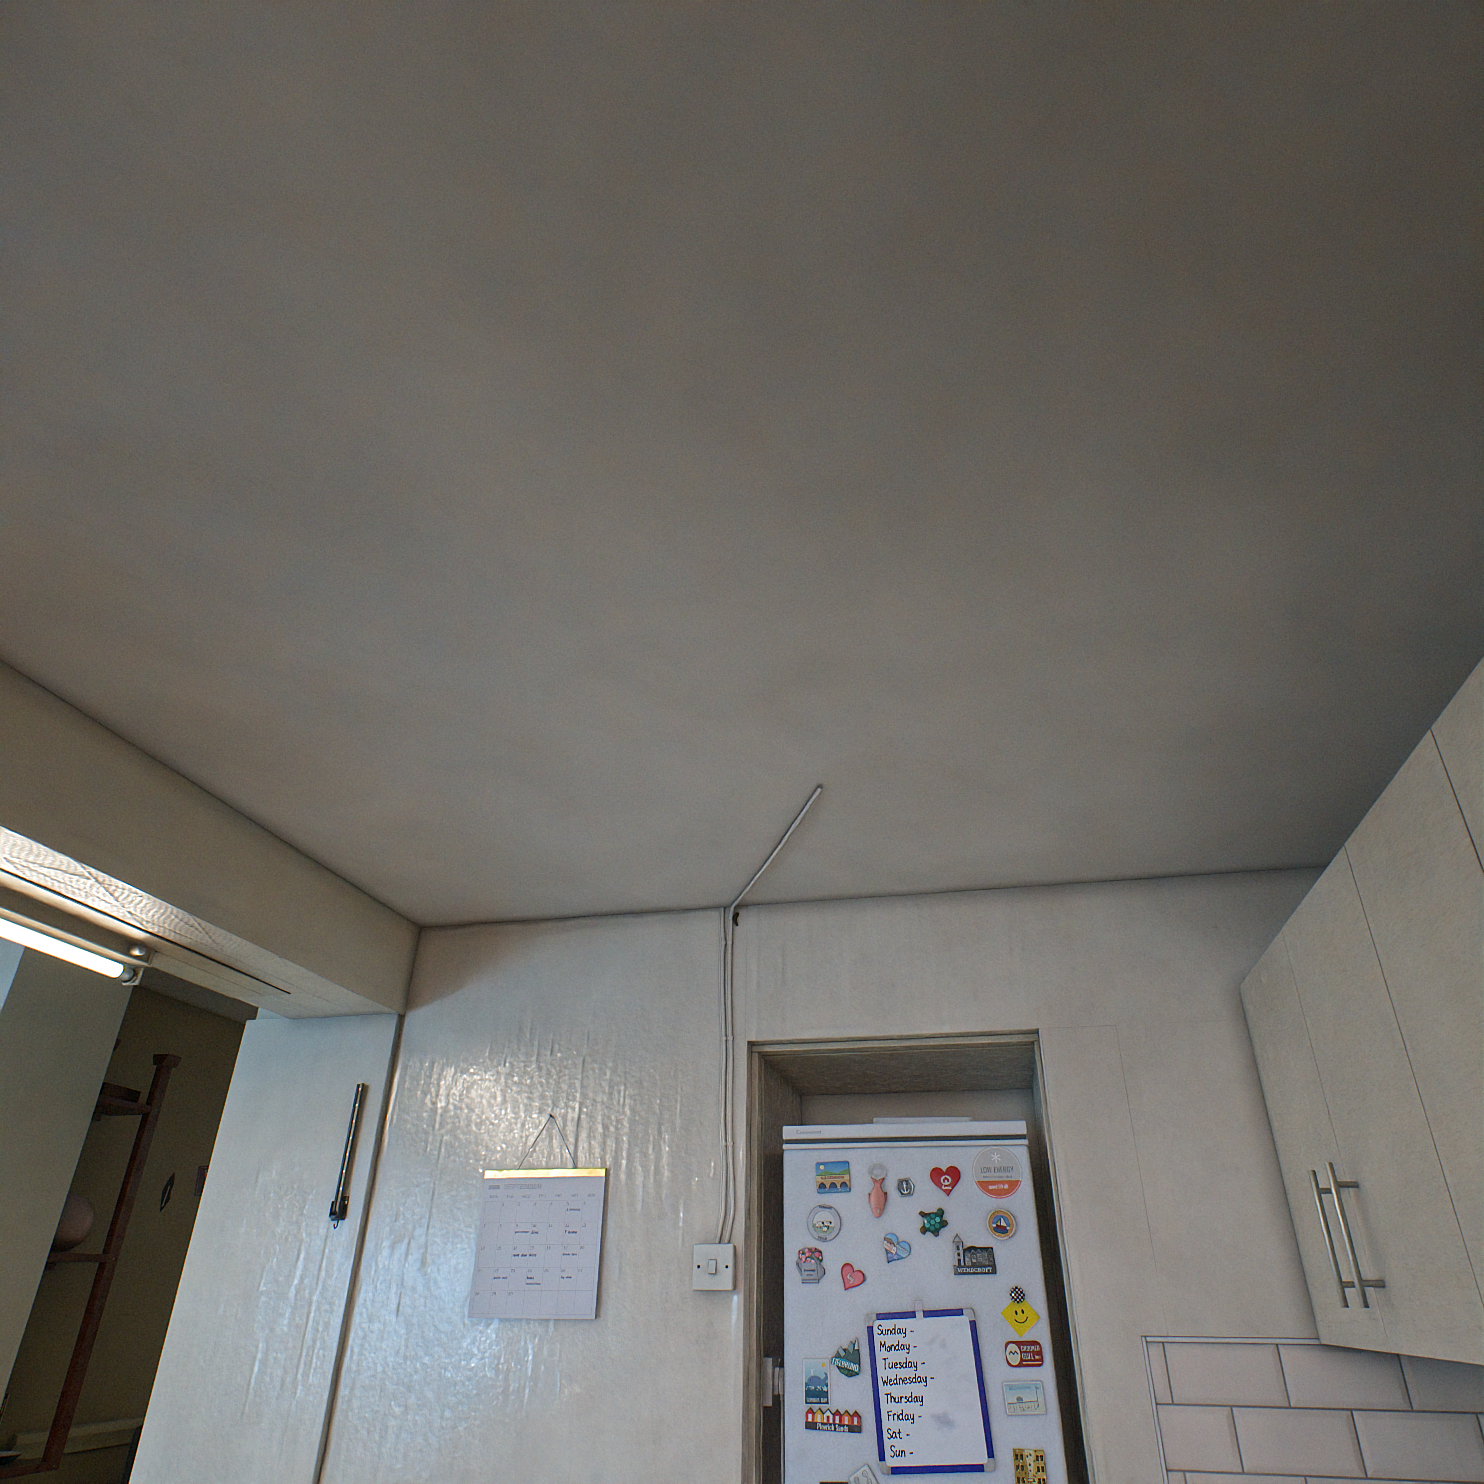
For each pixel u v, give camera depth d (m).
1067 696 1.608
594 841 2.136
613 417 1.106
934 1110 2.840
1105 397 1.076
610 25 0.765
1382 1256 1.475
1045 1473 1.876
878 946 2.355
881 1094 2.891
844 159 0.854
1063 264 0.938
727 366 1.044
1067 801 1.946
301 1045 2.532
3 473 1.190
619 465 1.170
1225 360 1.032
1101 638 1.467
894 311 0.985
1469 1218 1.191
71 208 0.898
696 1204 2.167
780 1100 2.621
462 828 2.083
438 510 1.240
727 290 0.966
